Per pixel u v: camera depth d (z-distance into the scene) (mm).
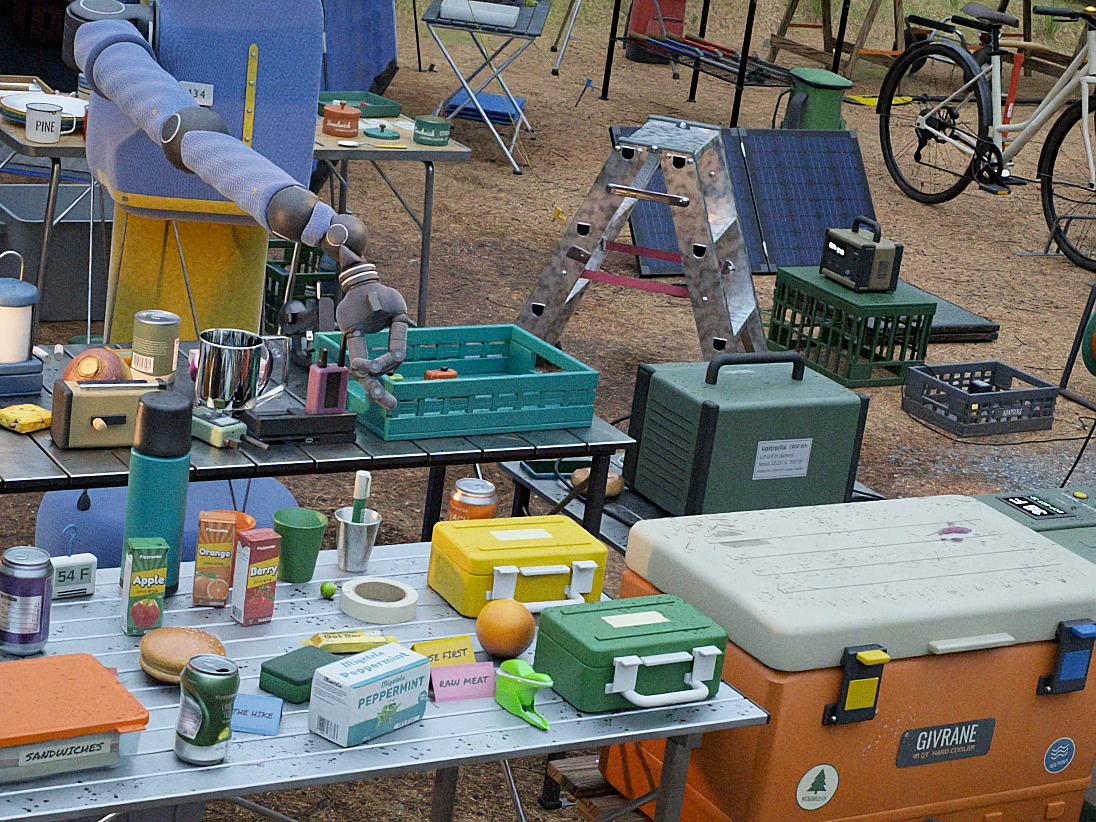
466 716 2894
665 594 3113
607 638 2944
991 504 3990
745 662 3210
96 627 2999
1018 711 3410
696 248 6317
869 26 12083
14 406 3758
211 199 4687
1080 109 9002
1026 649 3379
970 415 6833
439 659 3005
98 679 2714
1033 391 6860
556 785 4265
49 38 10524
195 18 4615
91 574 3082
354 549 3267
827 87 9896
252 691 2882
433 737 2829
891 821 3354
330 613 3140
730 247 6649
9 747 2566
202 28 4618
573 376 4045
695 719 2972
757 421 4377
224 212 4705
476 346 4254
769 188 8394
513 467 4612
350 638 3020
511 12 9390
